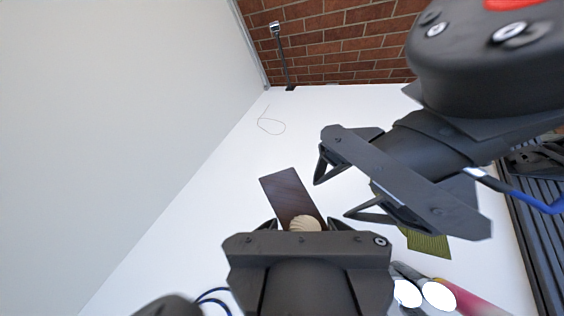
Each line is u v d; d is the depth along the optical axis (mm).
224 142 788
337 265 100
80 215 409
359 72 1016
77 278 439
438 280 322
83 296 463
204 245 497
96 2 339
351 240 94
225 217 539
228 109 777
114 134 424
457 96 59
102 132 403
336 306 72
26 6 274
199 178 678
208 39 586
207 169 700
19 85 288
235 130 828
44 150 332
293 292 78
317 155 606
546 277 287
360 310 79
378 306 78
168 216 596
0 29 261
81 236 422
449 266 343
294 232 106
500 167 426
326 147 147
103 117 397
